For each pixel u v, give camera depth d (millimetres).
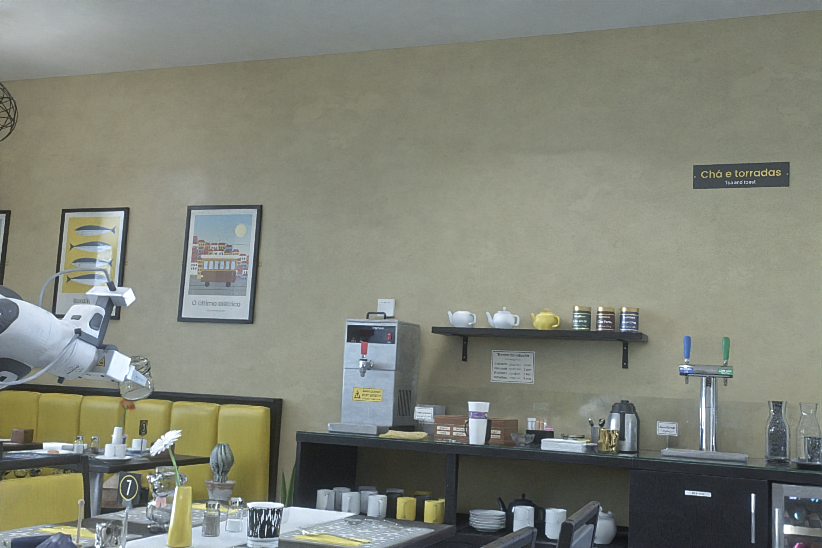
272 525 2085
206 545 2070
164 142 5327
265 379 4893
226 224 5092
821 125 4081
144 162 5359
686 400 4128
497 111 4627
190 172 5236
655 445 4150
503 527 3875
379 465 4602
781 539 3381
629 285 4283
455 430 4159
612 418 3877
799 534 3416
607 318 4162
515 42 4642
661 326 4208
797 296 4023
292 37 4805
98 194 5446
